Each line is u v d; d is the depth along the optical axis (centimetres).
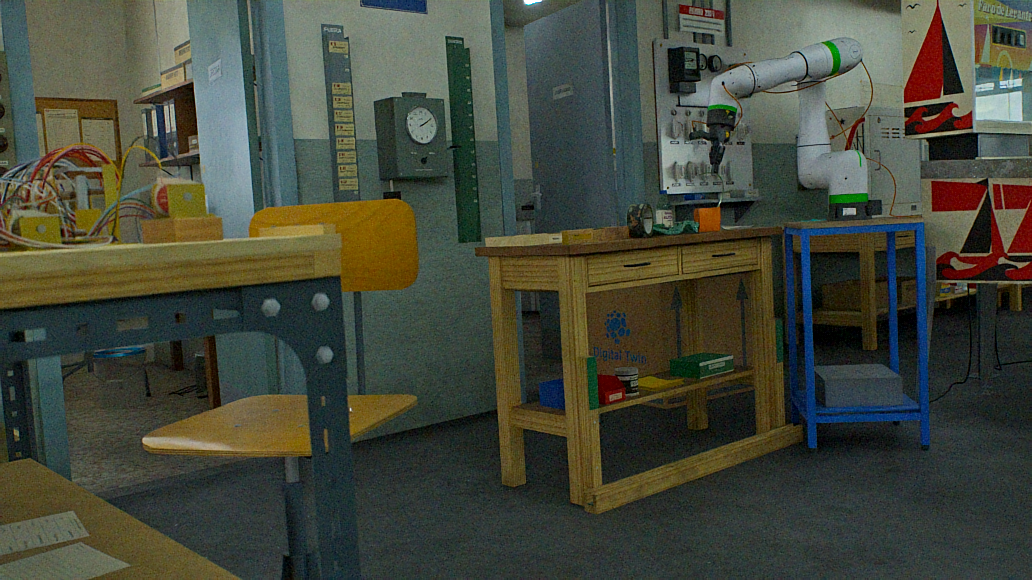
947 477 297.1
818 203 621.5
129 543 123.4
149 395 538.3
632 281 303.5
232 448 146.2
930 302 367.7
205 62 422.5
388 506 301.6
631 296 434.6
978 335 450.6
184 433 155.0
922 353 326.3
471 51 430.6
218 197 424.6
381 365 402.2
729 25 551.1
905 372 475.5
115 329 73.8
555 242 307.2
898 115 580.0
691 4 532.4
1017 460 311.0
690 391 380.0
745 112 560.3
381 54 399.3
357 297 182.4
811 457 329.4
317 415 85.3
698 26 531.1
